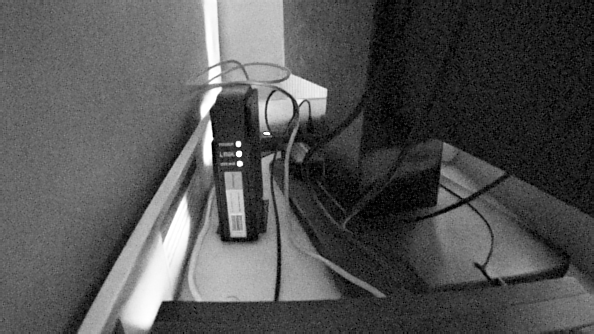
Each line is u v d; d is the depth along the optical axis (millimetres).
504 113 273
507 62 261
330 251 433
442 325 205
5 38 194
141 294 283
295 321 215
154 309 311
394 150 480
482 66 289
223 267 445
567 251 418
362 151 469
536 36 230
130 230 407
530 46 237
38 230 229
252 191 471
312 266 444
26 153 220
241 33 1305
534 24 229
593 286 363
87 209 306
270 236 511
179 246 418
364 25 440
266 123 802
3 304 183
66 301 255
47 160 246
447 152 738
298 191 591
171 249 383
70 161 281
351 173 503
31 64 225
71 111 284
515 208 536
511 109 265
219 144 449
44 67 242
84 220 299
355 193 500
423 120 227
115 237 363
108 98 361
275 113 870
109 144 361
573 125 172
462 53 310
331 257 423
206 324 214
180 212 434
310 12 683
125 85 409
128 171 412
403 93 415
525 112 252
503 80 268
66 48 273
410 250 427
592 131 198
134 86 440
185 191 467
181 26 706
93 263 309
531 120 247
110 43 364
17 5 203
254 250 479
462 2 174
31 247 219
